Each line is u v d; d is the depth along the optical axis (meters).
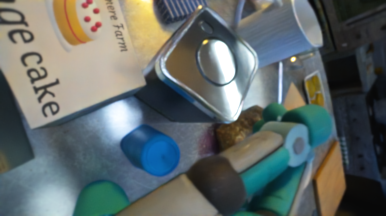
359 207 2.113
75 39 0.156
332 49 1.431
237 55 0.207
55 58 0.145
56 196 0.210
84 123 0.242
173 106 0.224
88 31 0.163
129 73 0.185
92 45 0.165
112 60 0.176
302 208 0.537
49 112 0.140
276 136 0.061
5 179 0.186
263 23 0.273
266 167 0.056
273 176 0.058
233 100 0.197
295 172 0.071
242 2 0.266
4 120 0.166
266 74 0.466
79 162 0.232
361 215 2.015
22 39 0.132
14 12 0.131
